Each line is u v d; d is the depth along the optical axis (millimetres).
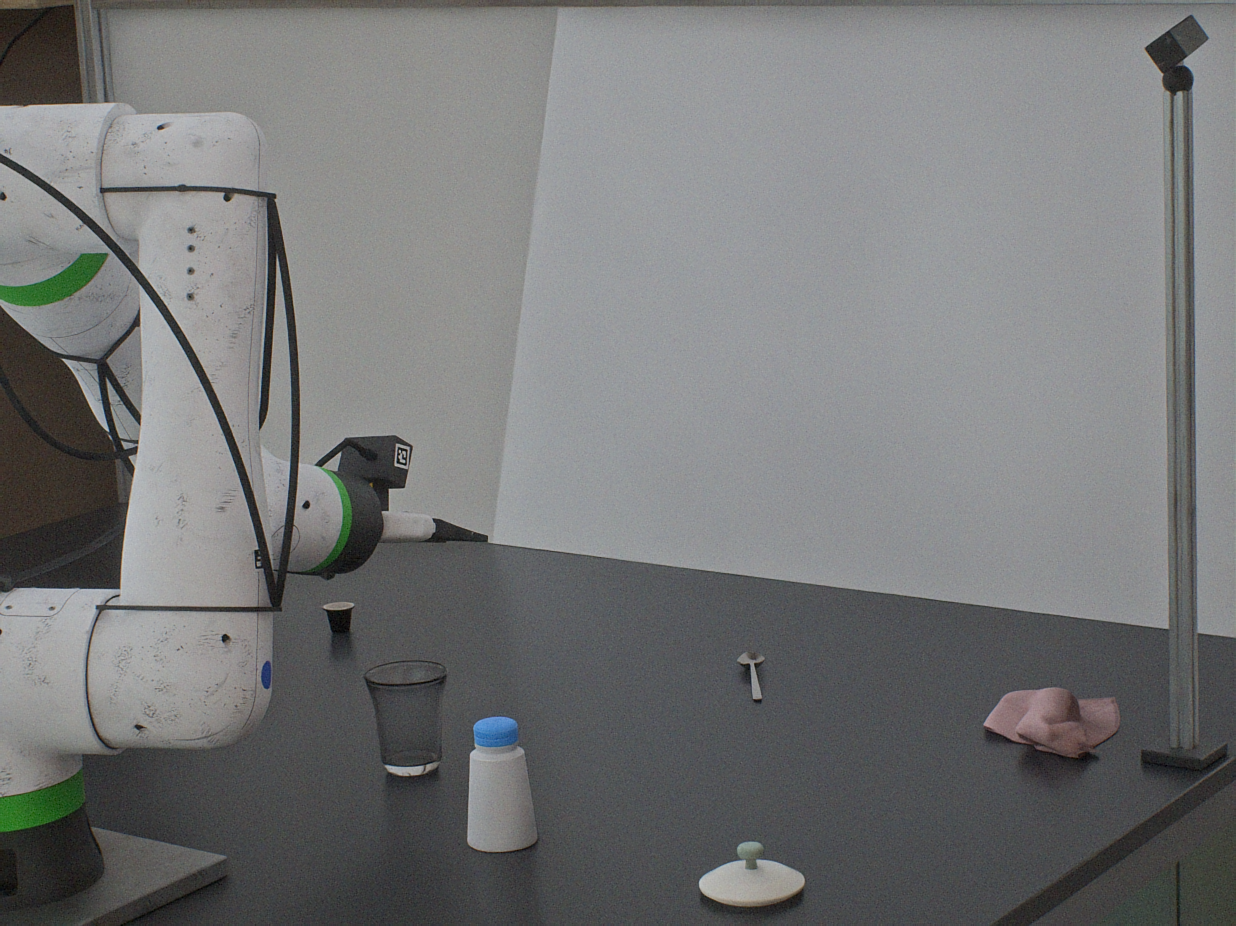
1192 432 2642
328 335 3725
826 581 3362
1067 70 3055
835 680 3002
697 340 3397
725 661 3089
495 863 2530
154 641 2362
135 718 2374
